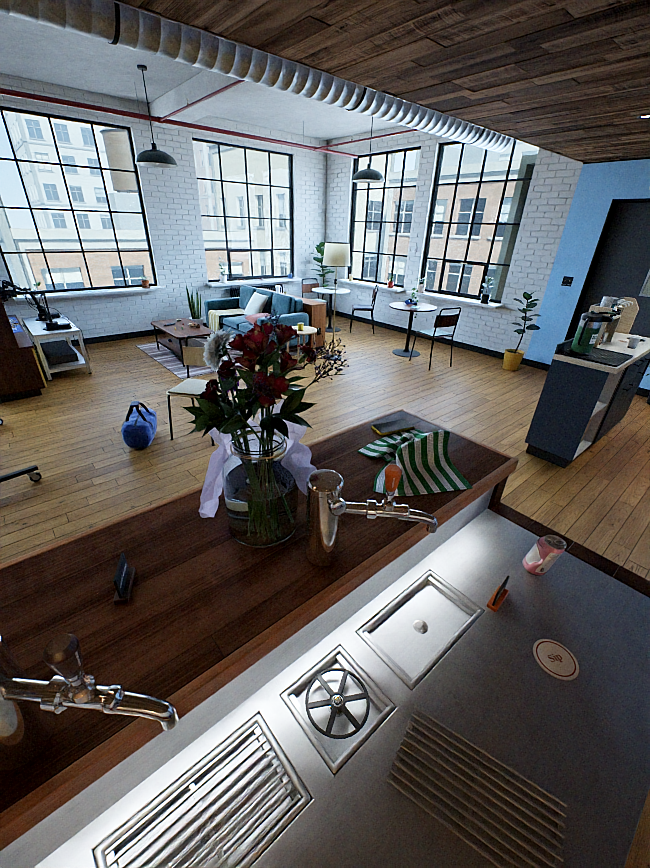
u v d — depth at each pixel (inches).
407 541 36.34
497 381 198.72
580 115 107.83
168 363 208.41
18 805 18.93
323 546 31.83
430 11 59.48
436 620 37.80
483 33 65.45
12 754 19.63
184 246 251.43
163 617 28.31
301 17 62.40
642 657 34.01
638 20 59.58
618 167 168.24
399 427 55.78
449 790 25.28
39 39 138.61
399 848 23.04
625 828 24.06
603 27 62.01
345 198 290.68
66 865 22.00
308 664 32.69
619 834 23.81
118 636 26.90
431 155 230.39
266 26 65.58
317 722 29.69
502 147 179.85
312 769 26.33
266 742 27.90
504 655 33.86
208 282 273.17
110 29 80.31
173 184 233.45
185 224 246.63
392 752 27.32
